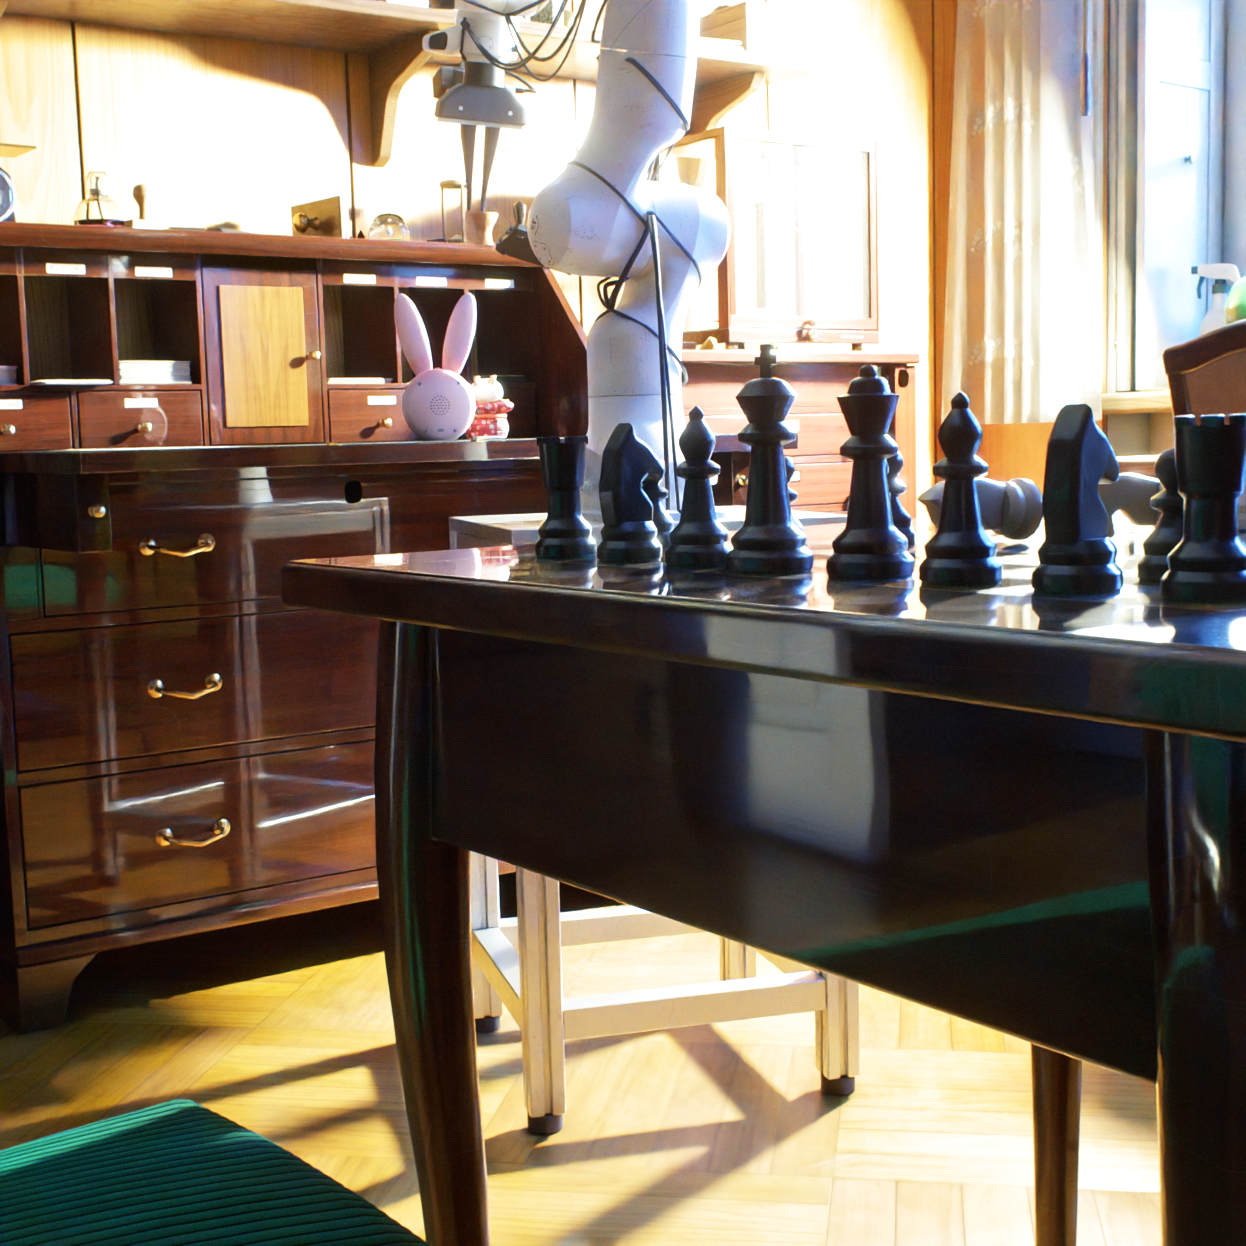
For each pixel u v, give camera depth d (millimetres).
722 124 3500
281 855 2504
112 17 2724
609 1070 2109
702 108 3398
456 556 831
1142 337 3589
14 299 2527
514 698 745
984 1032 2206
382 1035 2258
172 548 2374
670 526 832
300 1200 608
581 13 2104
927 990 555
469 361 2946
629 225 1970
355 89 3033
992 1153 1836
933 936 551
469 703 777
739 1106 1984
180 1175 629
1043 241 3560
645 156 1952
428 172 3128
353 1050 2205
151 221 2626
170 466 1971
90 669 2322
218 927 2444
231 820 2455
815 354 3067
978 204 3729
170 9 2685
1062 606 518
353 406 2828
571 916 2281
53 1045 2255
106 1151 665
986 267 3676
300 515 2480
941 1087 2025
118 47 2790
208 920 2434
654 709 662
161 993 2460
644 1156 1853
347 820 2561
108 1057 2204
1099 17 3559
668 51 1925
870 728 566
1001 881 525
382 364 2910
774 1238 1655
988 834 527
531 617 654
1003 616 495
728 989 1961
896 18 3748
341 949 2651
